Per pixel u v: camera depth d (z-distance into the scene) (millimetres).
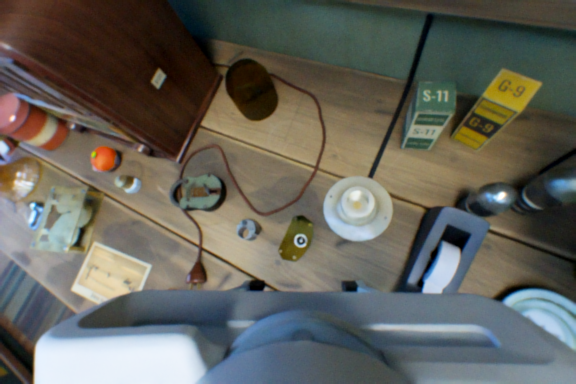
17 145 715
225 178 465
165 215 472
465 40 337
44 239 521
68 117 504
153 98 409
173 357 77
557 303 298
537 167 357
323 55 475
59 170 568
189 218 452
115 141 539
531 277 324
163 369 77
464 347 91
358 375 51
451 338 101
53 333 89
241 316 115
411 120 332
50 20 281
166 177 496
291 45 488
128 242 473
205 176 451
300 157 443
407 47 383
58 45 289
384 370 56
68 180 552
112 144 552
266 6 429
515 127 378
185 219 460
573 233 327
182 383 77
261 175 450
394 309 120
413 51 385
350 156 423
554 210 338
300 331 107
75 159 565
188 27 580
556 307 300
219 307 125
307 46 472
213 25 535
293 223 395
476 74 375
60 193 497
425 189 382
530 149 365
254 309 122
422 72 413
